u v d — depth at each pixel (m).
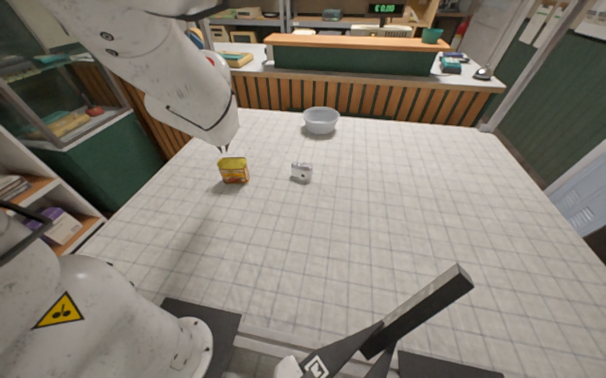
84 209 1.422
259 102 1.377
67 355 0.166
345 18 2.470
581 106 1.599
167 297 0.456
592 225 0.789
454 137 0.987
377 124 1.076
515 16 2.285
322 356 0.223
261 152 0.909
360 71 1.172
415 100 1.181
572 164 1.603
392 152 0.905
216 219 0.660
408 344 0.434
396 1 1.108
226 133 0.332
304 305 0.487
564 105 1.725
